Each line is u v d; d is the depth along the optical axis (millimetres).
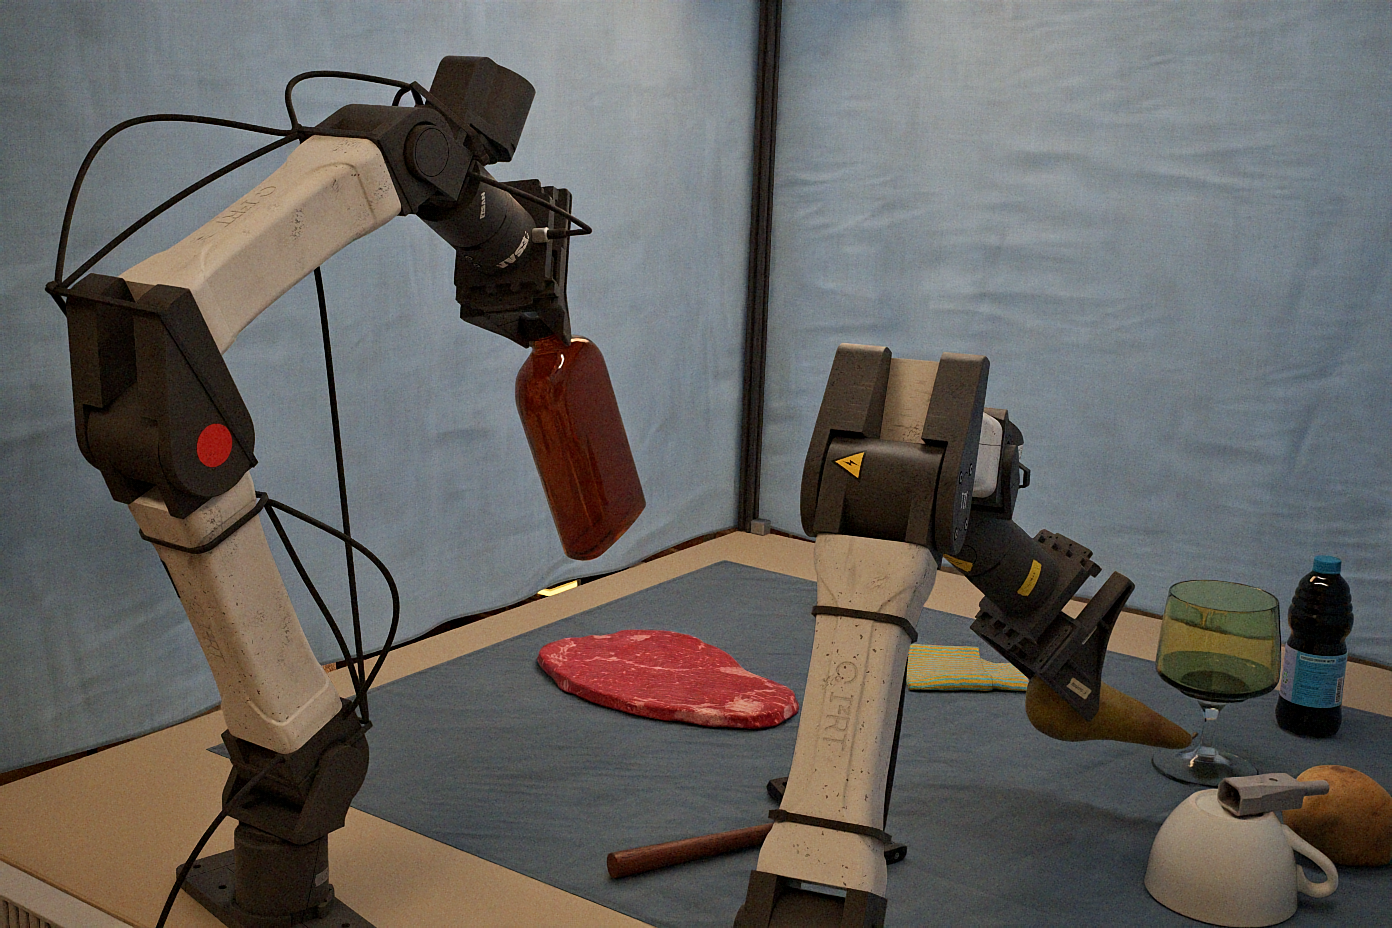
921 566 963
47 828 1303
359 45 1576
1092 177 1887
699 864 1283
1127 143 1862
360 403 1647
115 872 1238
